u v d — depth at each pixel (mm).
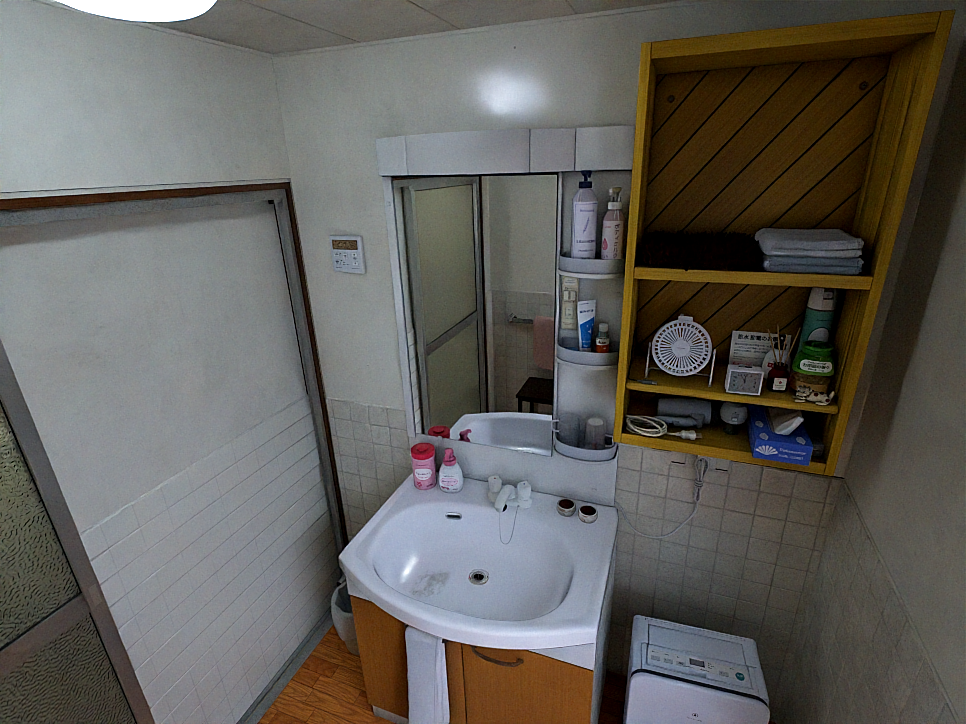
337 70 1454
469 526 1670
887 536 1068
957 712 777
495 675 1425
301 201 1654
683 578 1633
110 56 1099
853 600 1185
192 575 1516
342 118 1500
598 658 1403
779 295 1247
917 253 1073
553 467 1645
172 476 1427
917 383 1012
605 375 1468
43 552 1106
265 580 1810
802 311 1237
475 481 1775
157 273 1325
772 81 1101
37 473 1063
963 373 859
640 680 1349
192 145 1301
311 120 1539
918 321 1036
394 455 1893
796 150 1129
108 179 1121
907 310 1090
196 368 1464
